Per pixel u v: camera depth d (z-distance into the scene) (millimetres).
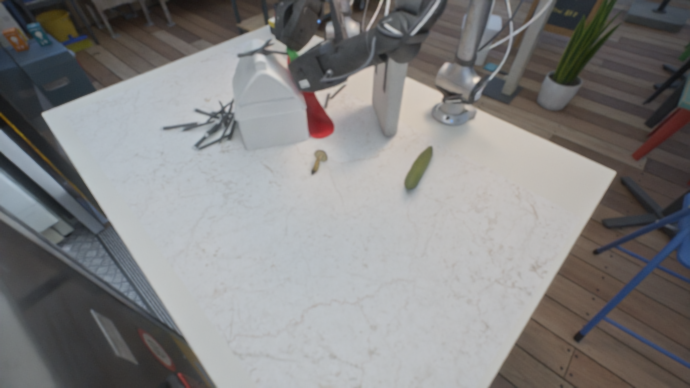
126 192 745
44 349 340
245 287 589
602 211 1640
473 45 736
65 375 337
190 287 591
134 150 840
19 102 1272
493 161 792
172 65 1131
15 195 1273
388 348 517
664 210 1530
